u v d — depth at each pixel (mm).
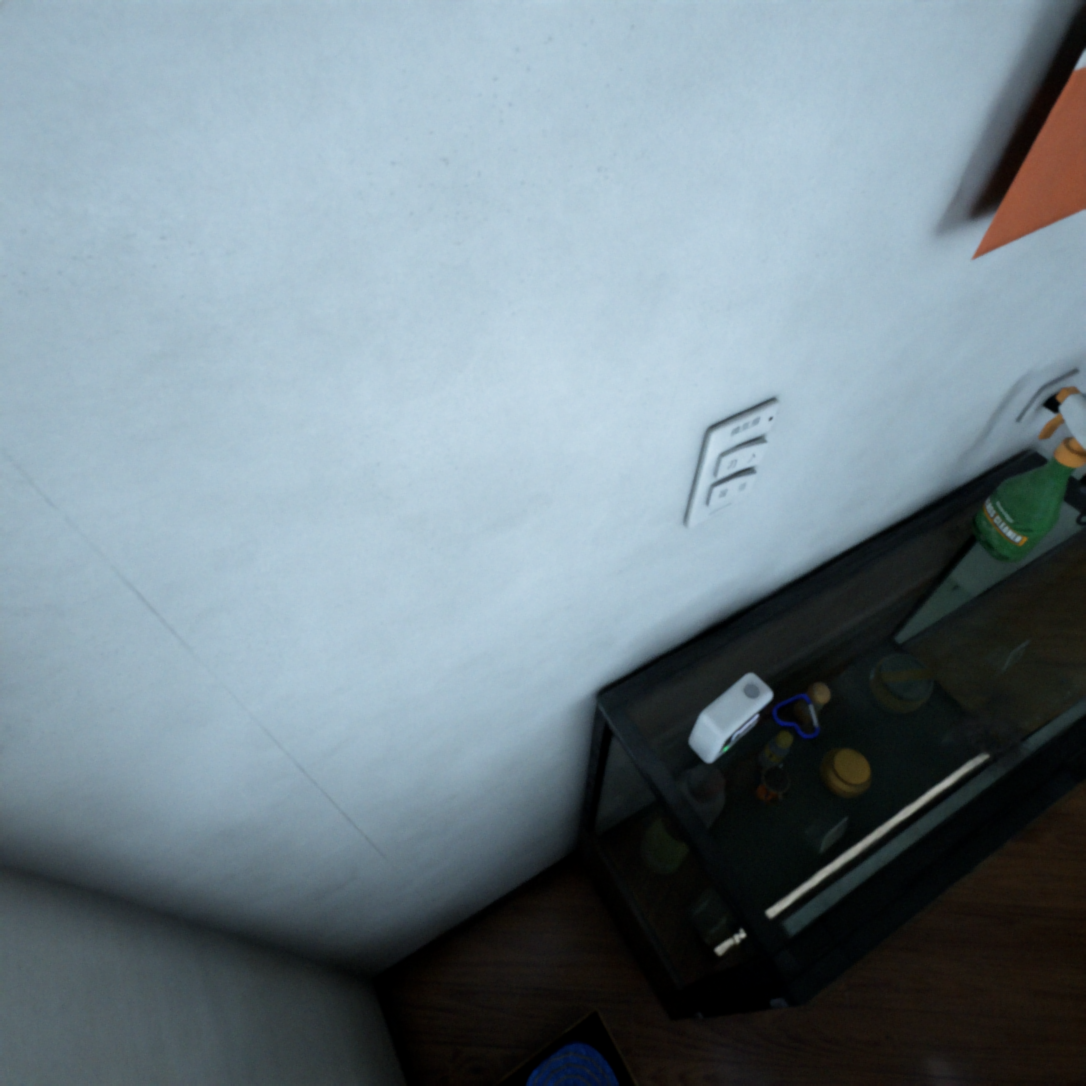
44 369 244
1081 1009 1340
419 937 1281
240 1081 624
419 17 226
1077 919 1434
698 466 539
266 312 271
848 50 326
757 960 683
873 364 570
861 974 1378
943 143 412
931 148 409
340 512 372
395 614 470
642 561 612
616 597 638
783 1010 1343
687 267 375
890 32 331
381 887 920
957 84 381
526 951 1412
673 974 1097
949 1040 1312
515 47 248
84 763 412
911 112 378
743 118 322
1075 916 1437
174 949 614
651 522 567
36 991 422
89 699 375
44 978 434
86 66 193
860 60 334
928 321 566
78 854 480
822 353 515
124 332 249
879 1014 1338
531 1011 1348
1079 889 1468
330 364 303
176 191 226
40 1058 401
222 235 242
